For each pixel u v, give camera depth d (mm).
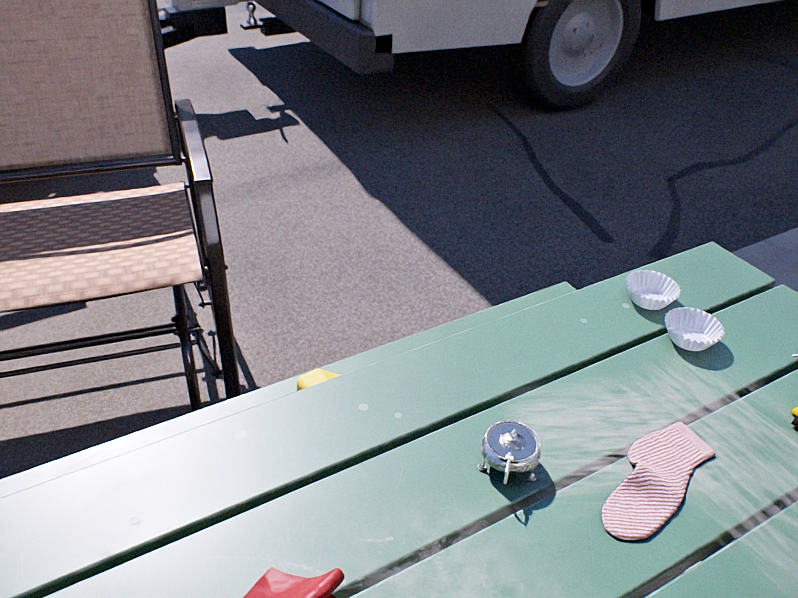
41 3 1777
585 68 3603
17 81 1807
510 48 3391
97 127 1890
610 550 783
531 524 805
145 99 1905
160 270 1580
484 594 736
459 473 858
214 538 774
